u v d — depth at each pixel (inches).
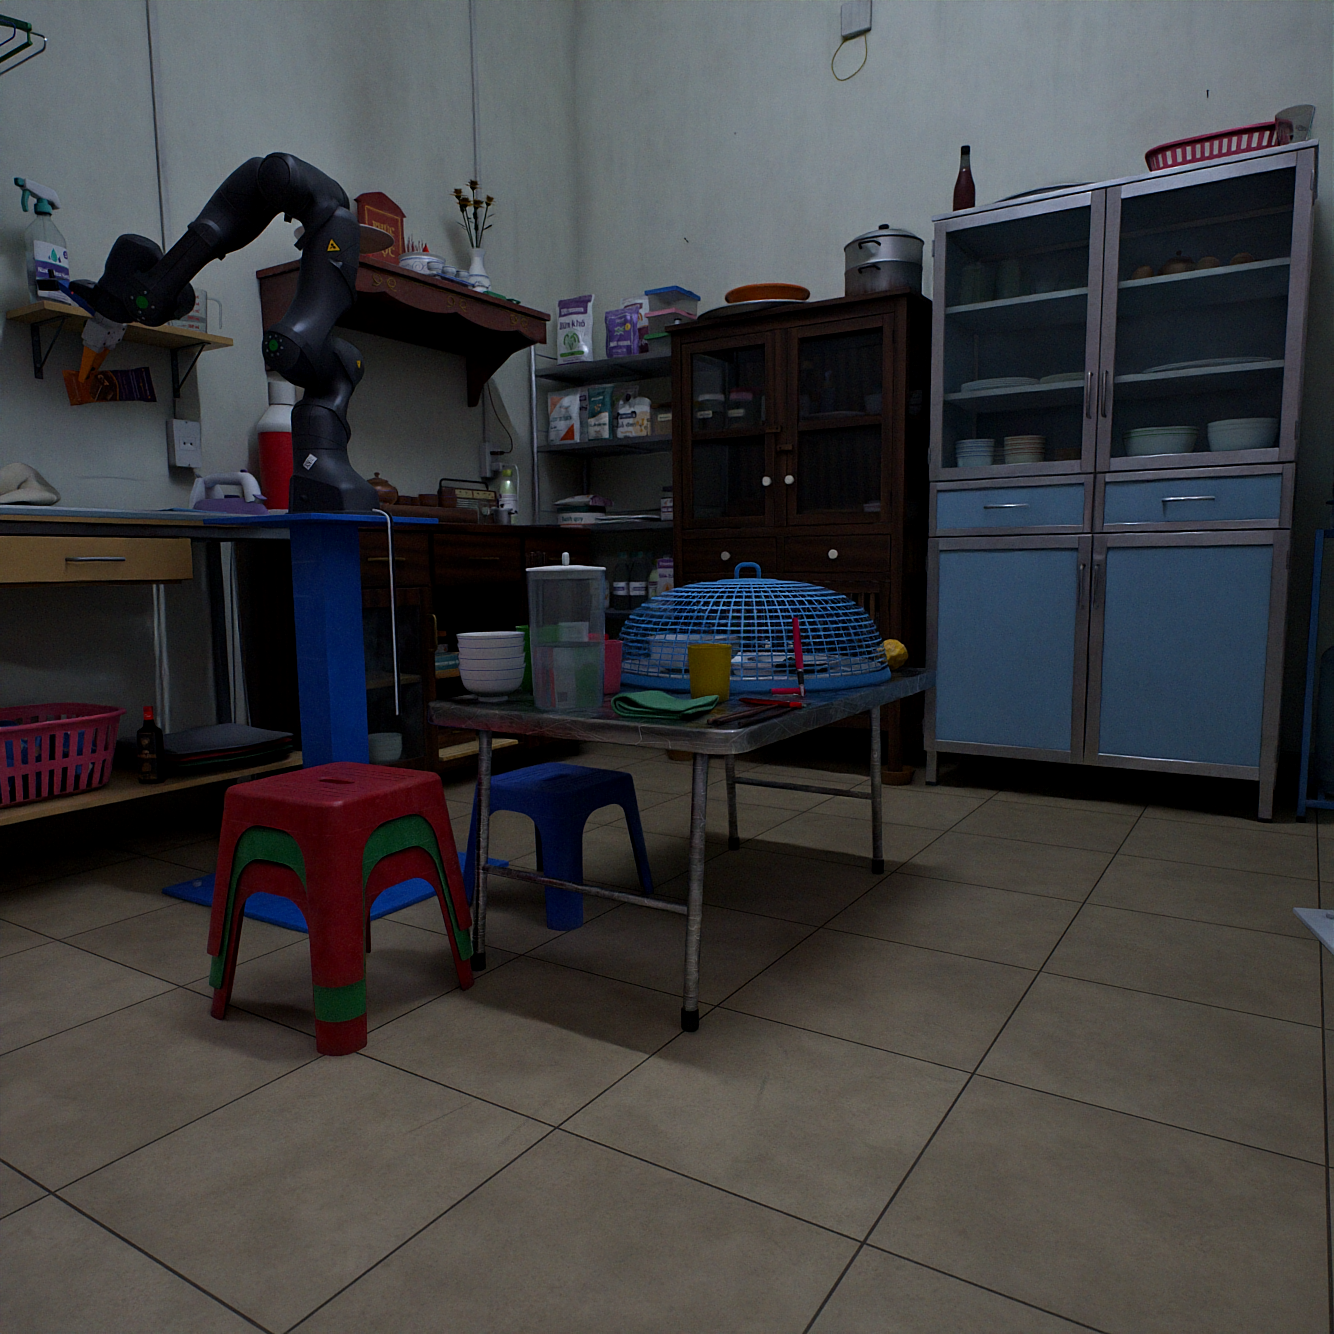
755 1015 60.46
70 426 96.85
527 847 97.05
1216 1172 44.49
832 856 92.89
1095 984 64.29
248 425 112.97
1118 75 117.36
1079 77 119.59
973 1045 56.40
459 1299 37.33
